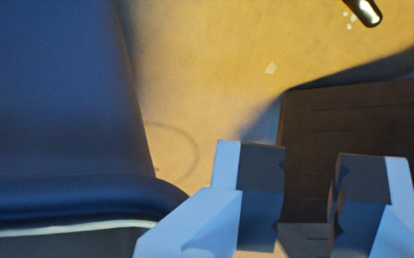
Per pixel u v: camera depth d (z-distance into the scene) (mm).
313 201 311
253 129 382
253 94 357
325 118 336
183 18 305
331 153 323
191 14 304
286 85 355
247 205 125
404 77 366
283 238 320
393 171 129
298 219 309
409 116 317
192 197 120
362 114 329
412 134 311
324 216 304
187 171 406
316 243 319
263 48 330
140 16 300
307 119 340
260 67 341
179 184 416
